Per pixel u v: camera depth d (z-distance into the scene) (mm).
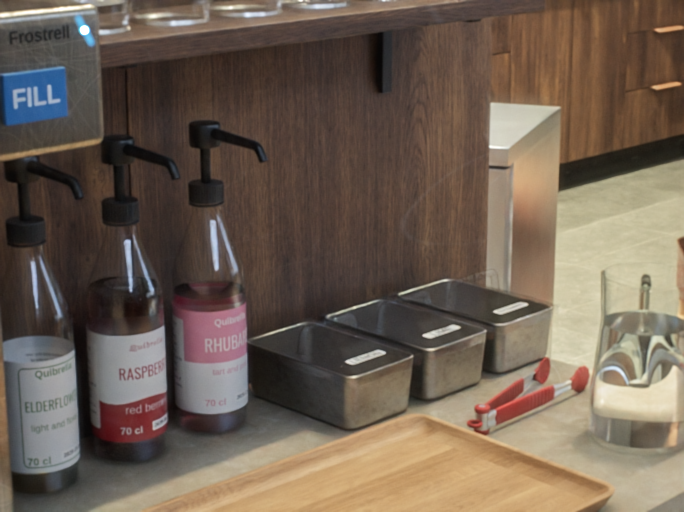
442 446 1492
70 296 1487
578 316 4823
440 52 1804
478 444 1479
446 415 1587
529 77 6153
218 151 1587
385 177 1778
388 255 1807
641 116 6777
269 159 1641
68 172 1457
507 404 1551
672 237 5756
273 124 1635
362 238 1770
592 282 5185
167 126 1533
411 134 1795
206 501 1358
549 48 6210
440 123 1829
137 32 1309
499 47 5982
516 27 6033
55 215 1456
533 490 1392
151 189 1534
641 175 6791
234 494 1377
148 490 1407
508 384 1676
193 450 1498
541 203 3525
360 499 1374
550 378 1694
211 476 1438
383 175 1774
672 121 6964
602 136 6593
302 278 1712
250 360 1625
